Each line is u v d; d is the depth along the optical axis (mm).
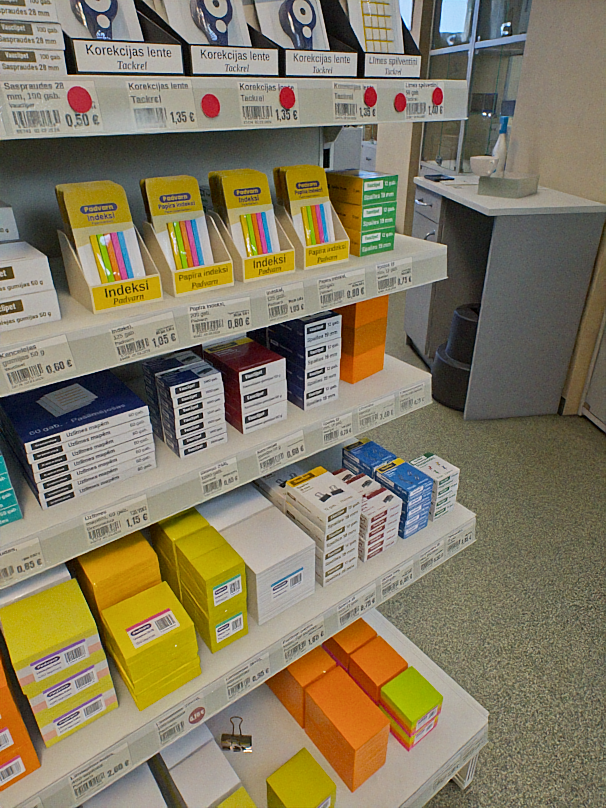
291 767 875
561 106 2348
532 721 1288
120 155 742
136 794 759
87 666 573
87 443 604
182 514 720
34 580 604
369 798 919
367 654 1049
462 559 1732
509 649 1454
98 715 609
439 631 1502
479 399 2415
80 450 603
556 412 2508
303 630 718
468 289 2700
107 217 558
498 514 1915
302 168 689
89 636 554
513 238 2094
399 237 839
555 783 1174
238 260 635
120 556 656
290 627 714
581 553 1754
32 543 572
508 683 1370
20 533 573
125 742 594
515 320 2258
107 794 759
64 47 459
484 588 1631
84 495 626
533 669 1404
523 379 2399
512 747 1238
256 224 650
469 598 1599
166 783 884
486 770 1196
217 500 793
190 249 618
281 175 683
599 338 2304
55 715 572
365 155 5645
